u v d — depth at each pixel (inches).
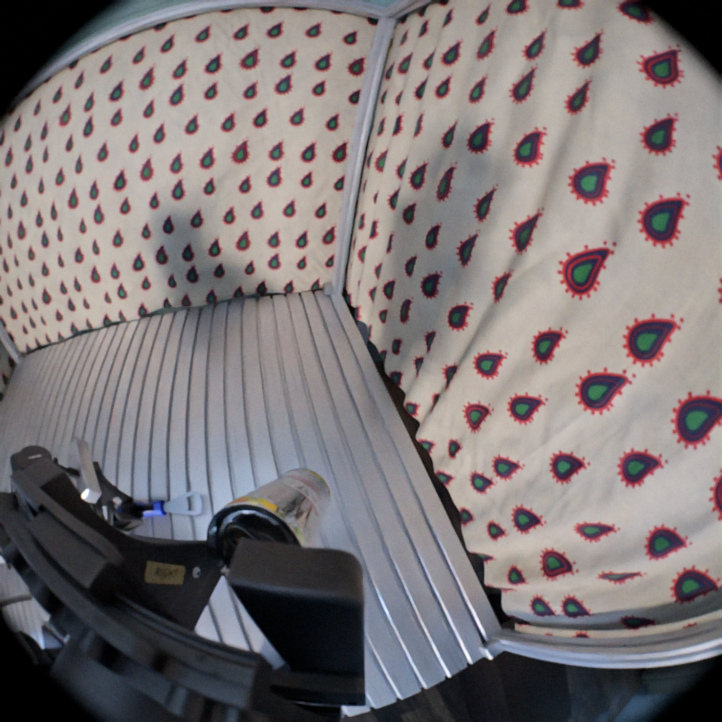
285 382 21.88
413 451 19.39
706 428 3.03
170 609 2.02
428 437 18.81
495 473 12.85
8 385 9.21
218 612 8.94
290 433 18.43
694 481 3.30
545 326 9.20
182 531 11.67
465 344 14.54
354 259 26.11
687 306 3.62
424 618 11.17
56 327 15.46
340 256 27.25
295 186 20.52
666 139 1.97
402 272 19.04
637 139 3.01
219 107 11.58
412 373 21.28
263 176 18.87
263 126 14.98
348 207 23.27
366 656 9.00
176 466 14.37
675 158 2.07
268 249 25.04
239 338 23.51
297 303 28.61
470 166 10.21
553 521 8.62
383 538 14.82
